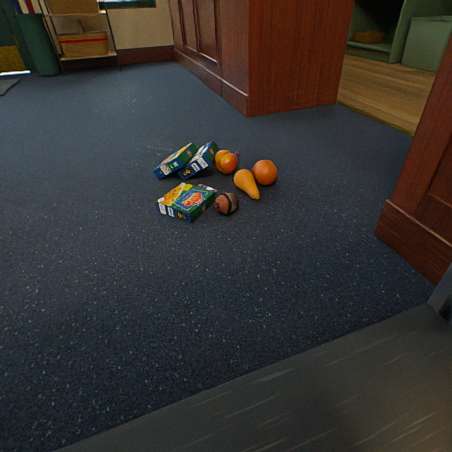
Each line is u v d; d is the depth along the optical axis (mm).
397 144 1222
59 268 704
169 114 1613
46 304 621
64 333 565
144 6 2753
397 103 1668
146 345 542
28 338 559
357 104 1671
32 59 2458
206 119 1530
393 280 649
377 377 265
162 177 1025
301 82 1537
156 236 790
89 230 818
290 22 1345
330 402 250
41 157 1212
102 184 1020
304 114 1554
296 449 225
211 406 250
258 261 706
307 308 597
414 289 628
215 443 229
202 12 1845
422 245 638
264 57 1394
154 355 526
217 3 1571
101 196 958
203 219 845
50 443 425
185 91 2000
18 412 458
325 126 1407
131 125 1490
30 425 444
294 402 251
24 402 469
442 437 229
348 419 240
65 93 2051
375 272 669
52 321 587
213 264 702
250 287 644
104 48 2510
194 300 620
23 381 496
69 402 468
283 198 920
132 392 477
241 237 778
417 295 615
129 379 494
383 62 2643
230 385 263
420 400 250
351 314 583
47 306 617
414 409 244
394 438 229
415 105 1632
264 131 1374
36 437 431
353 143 1241
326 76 1568
